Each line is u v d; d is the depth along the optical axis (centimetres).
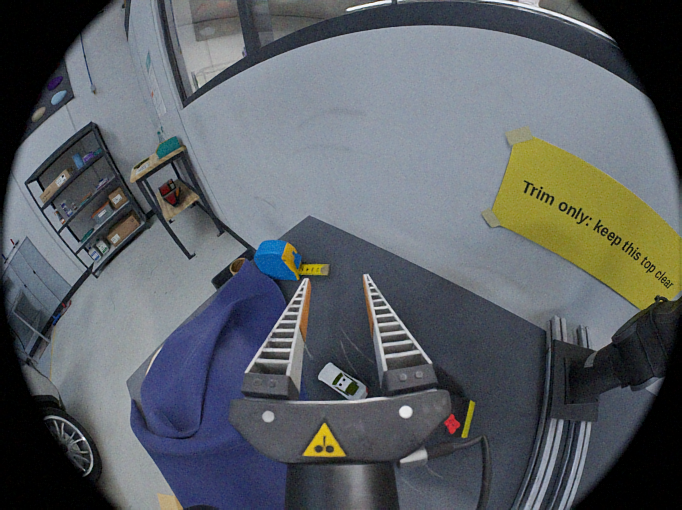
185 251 152.6
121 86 112.0
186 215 217.8
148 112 167.1
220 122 61.9
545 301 27.2
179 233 191.8
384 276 37.6
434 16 14.0
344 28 21.5
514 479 10.7
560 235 19.9
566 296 23.2
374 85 25.6
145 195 106.3
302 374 26.8
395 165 33.8
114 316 117.5
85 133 100.1
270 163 58.7
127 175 183.1
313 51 25.9
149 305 126.0
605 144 9.2
